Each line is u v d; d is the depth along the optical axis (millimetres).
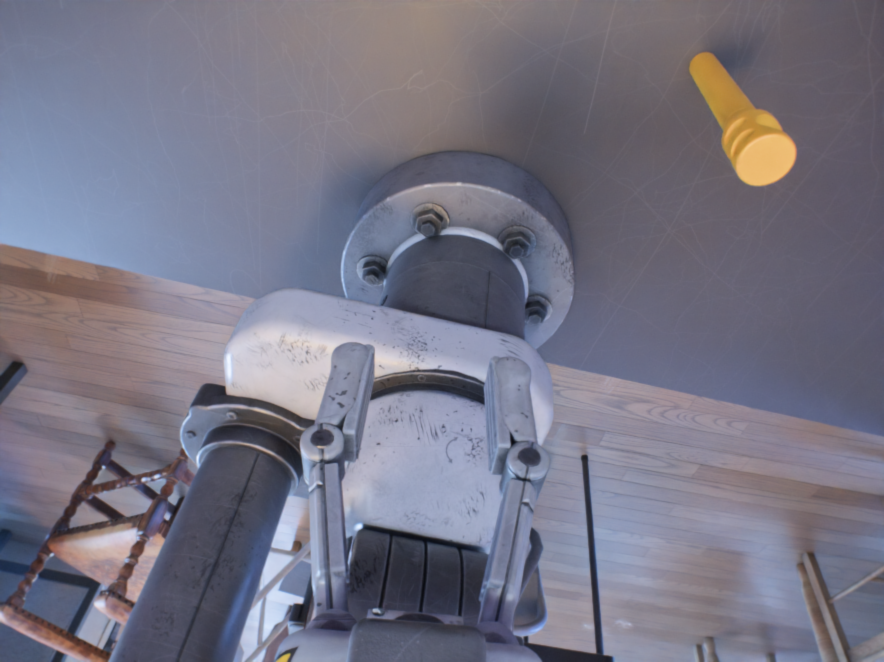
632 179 408
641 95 369
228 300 1721
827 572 2395
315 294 309
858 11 323
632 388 1785
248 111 405
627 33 346
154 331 1846
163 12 365
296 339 290
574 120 385
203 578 269
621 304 483
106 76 397
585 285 474
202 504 296
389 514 266
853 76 346
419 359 293
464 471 274
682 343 504
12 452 2454
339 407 168
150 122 418
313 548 141
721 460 1972
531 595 1302
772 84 355
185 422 334
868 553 2268
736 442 1902
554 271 412
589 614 2889
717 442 1912
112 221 481
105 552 1882
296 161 427
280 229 469
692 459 1985
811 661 3021
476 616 227
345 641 116
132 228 484
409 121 397
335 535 141
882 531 2157
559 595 2781
